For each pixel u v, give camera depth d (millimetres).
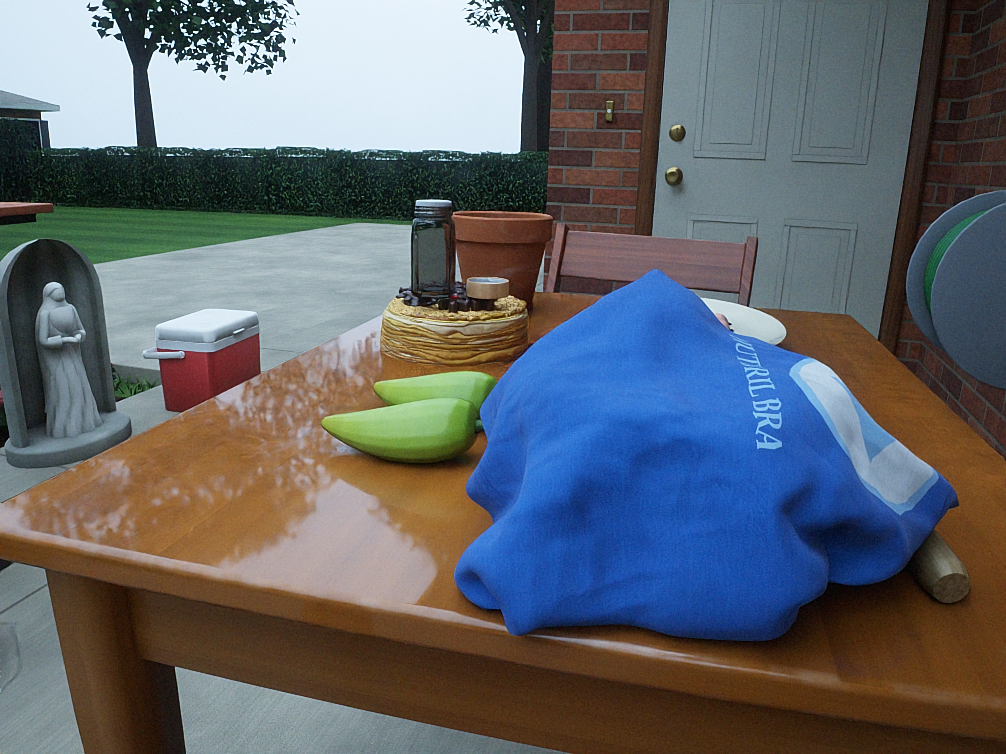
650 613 338
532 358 432
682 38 2459
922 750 364
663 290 432
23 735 1185
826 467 333
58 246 2328
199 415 622
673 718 394
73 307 2336
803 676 322
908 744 365
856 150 2394
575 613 336
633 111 2568
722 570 324
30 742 1171
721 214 2576
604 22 2516
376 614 367
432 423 521
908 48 2269
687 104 2511
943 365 2220
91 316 2473
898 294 2460
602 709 404
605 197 2677
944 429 640
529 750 1212
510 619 336
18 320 2307
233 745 1196
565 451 350
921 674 320
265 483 497
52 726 1210
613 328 414
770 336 902
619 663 341
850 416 362
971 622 359
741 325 989
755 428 336
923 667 325
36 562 419
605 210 2690
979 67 2117
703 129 2518
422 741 1225
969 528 458
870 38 2293
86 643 471
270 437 578
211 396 2714
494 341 804
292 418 622
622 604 342
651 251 1529
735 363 393
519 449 395
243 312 2944
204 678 1352
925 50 2251
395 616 365
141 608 470
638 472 343
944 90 2269
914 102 2305
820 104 2387
